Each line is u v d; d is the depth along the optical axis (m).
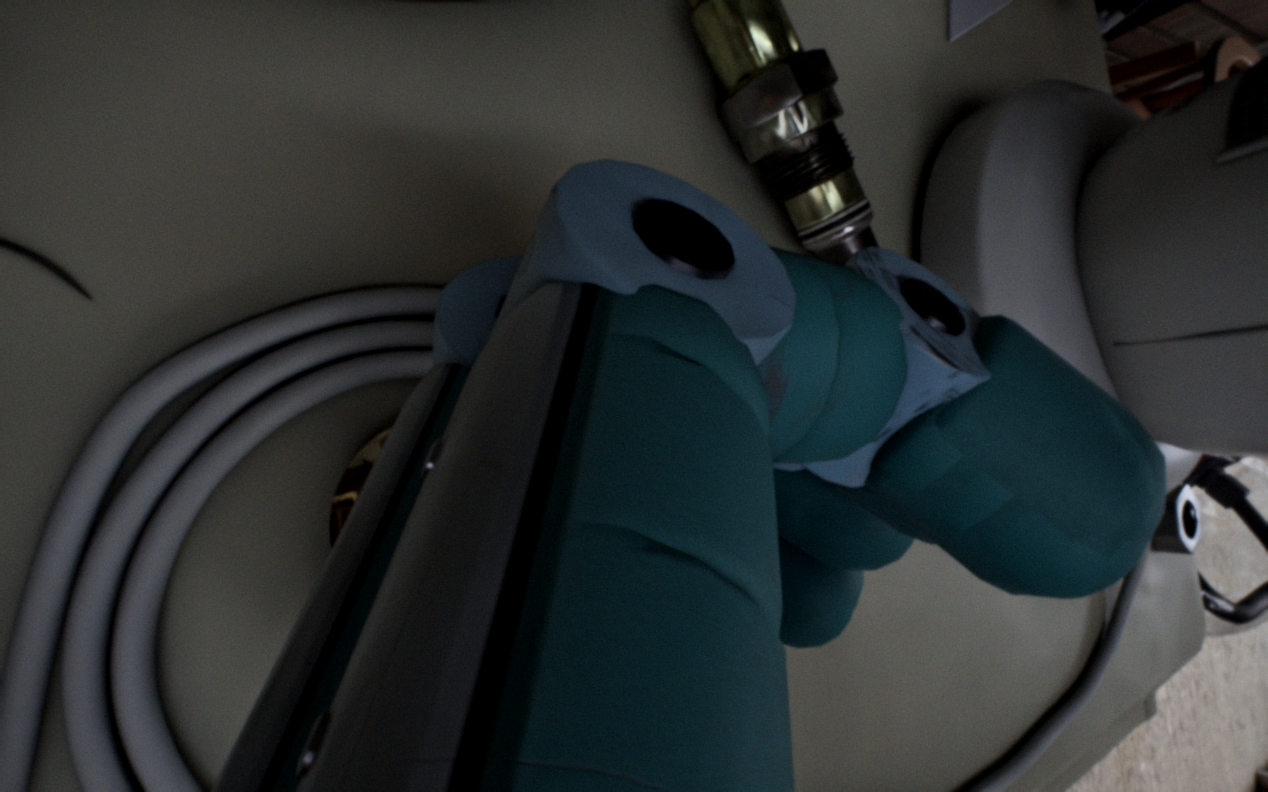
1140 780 1.985
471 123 0.167
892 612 0.231
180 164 0.133
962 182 0.242
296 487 0.138
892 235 0.253
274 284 0.140
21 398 0.116
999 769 0.249
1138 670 0.320
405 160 0.157
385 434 0.140
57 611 0.112
